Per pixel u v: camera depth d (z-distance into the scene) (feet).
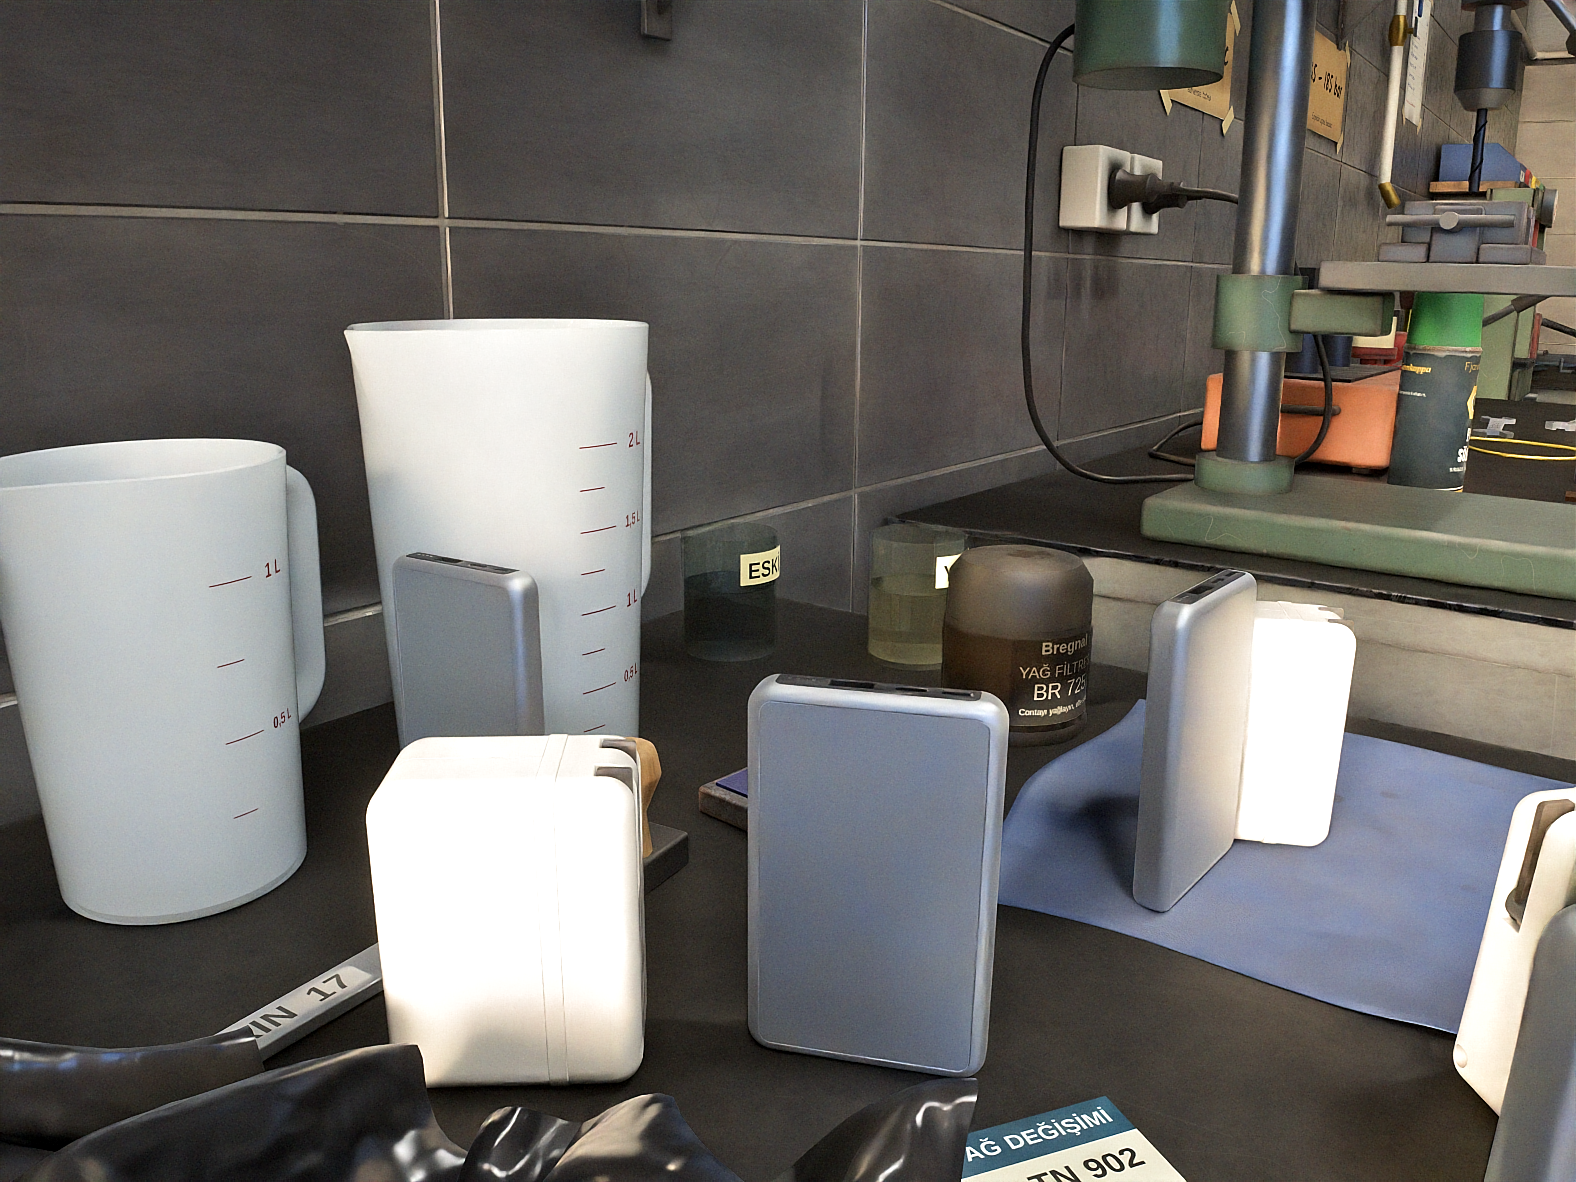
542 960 1.020
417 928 1.005
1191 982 1.243
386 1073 0.911
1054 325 4.203
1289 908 1.386
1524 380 8.525
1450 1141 0.997
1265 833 1.525
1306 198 6.654
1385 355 6.593
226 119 1.758
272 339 1.880
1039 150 3.904
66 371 1.635
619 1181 0.701
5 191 1.532
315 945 1.296
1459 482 3.346
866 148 3.111
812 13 2.840
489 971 1.021
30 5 1.514
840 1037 1.100
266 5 1.775
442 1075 1.044
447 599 1.456
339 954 1.280
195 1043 0.870
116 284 1.671
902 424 3.476
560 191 2.308
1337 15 6.659
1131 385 4.890
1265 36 2.915
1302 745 1.488
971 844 1.020
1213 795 1.418
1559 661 2.492
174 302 1.743
